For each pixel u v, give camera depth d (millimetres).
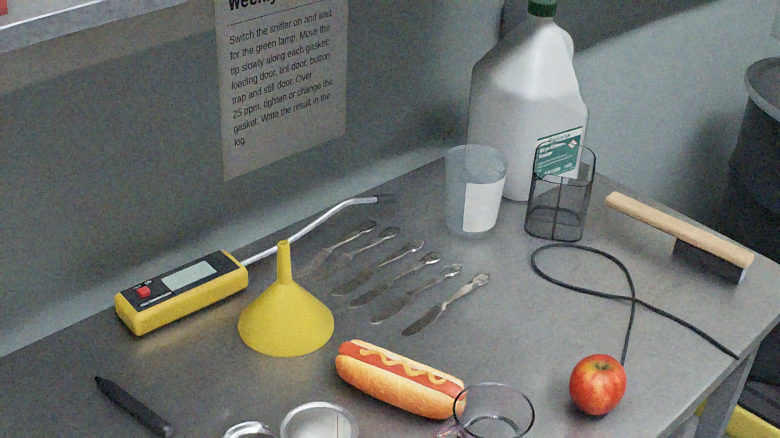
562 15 1550
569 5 1553
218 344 1030
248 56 1087
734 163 2058
